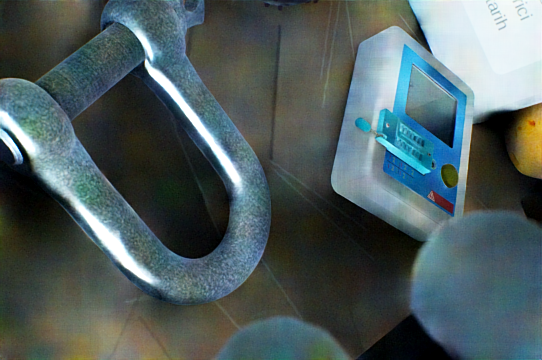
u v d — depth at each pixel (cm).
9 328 17.5
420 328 25.9
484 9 31.0
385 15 32.2
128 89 21.6
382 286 27.7
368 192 26.0
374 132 25.4
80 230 19.5
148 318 20.3
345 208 27.2
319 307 25.1
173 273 19.2
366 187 25.6
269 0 24.5
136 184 21.1
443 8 32.5
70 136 17.2
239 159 21.8
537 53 30.1
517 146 35.5
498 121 37.3
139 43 19.6
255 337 5.1
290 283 24.4
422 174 27.3
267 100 25.7
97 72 18.4
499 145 36.7
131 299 20.1
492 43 31.5
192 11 22.2
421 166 26.8
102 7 21.6
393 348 25.0
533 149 34.5
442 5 32.5
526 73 30.9
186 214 22.1
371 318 26.8
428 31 33.6
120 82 21.5
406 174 26.6
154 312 20.5
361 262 27.1
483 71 32.6
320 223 26.1
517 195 36.8
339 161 26.8
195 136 21.5
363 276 27.0
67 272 18.9
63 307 18.6
